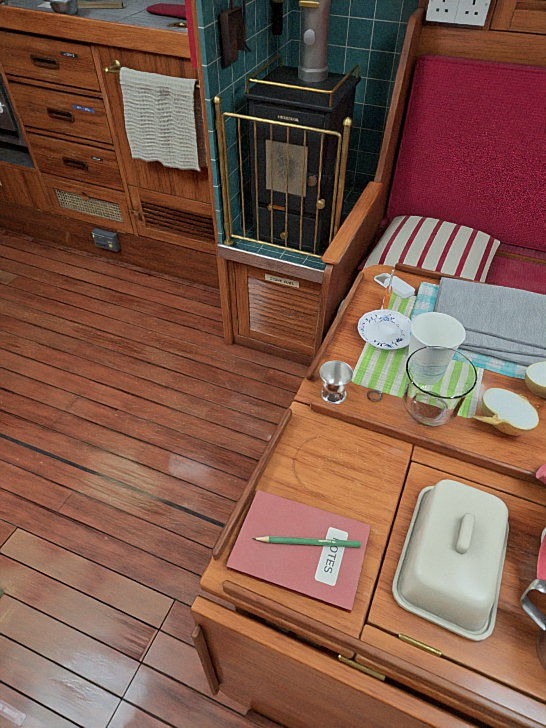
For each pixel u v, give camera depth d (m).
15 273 2.225
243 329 1.856
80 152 1.956
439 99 1.427
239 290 1.730
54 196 2.173
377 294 0.969
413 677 0.527
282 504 0.657
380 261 1.415
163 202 1.959
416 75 1.423
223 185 1.437
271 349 1.869
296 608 0.580
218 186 1.446
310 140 1.317
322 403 0.758
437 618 0.567
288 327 1.769
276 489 0.682
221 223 1.529
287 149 1.295
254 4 1.350
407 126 1.505
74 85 1.768
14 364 1.855
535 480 0.682
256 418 1.691
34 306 2.075
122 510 1.466
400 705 0.538
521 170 1.445
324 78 1.371
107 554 1.378
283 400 1.744
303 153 1.285
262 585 0.597
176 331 1.979
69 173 2.051
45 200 2.211
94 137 1.882
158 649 1.222
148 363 1.861
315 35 1.289
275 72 1.413
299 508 0.653
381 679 0.552
